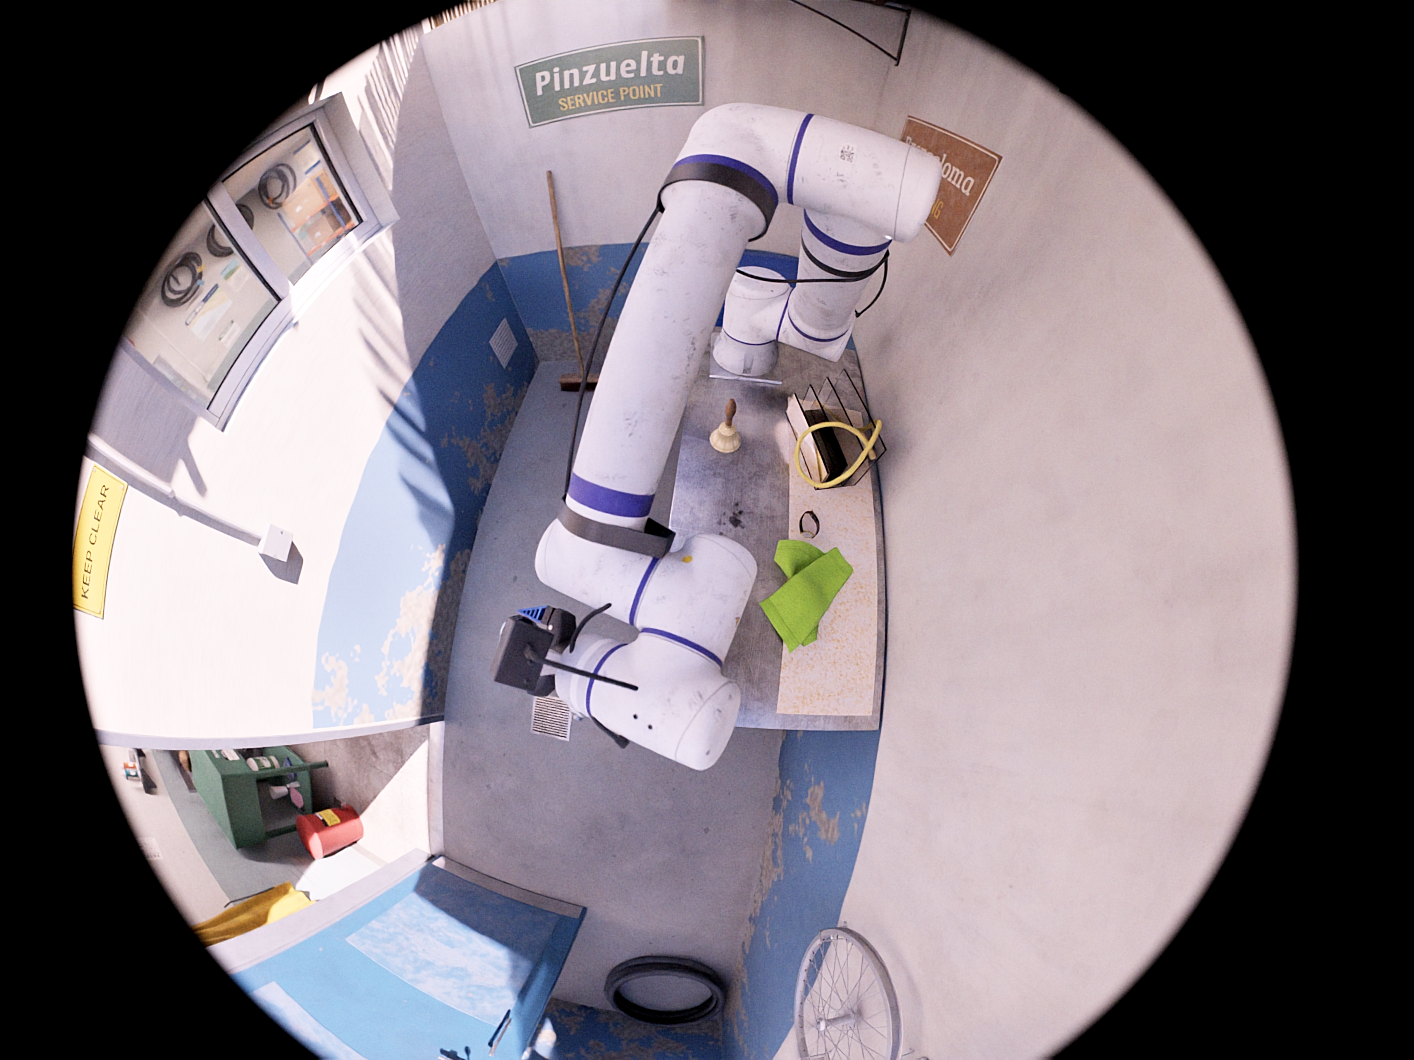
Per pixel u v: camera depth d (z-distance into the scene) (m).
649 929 1.218
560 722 1.509
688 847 1.358
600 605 0.398
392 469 1.058
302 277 0.407
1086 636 0.248
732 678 0.748
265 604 0.548
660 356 0.297
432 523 1.363
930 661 0.589
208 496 0.319
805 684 0.740
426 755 1.434
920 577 0.666
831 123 0.142
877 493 0.863
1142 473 0.162
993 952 0.165
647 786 1.440
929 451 0.644
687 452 0.886
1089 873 0.114
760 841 1.363
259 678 0.503
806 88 0.379
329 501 0.779
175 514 0.214
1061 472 0.298
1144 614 0.163
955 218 0.363
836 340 0.697
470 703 1.519
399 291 0.782
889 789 0.614
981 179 0.231
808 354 0.992
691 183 0.214
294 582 0.663
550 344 1.902
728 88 0.437
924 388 0.644
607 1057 0.595
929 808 0.467
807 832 0.961
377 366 0.835
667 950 1.175
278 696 0.567
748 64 0.313
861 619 0.776
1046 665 0.308
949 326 0.511
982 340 0.422
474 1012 0.386
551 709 1.523
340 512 0.836
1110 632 0.211
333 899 0.553
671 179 0.216
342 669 0.866
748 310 0.733
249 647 0.479
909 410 0.719
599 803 1.413
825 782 0.943
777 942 0.842
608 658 0.363
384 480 1.026
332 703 0.799
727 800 1.422
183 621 0.249
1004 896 0.217
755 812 1.404
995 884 0.245
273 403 0.469
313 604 0.745
